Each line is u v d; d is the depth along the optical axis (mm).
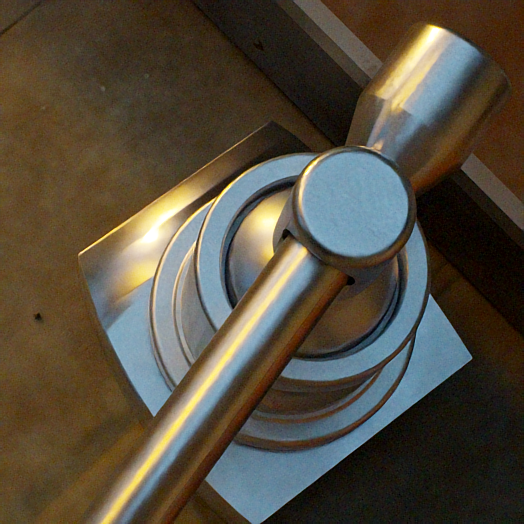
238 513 203
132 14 244
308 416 200
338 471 229
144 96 240
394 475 230
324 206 151
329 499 227
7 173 232
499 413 237
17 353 224
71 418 223
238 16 229
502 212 203
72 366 224
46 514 217
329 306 157
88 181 234
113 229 233
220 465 203
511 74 251
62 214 231
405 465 231
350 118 224
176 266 203
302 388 177
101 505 151
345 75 212
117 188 235
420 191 158
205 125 241
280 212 177
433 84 155
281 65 231
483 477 234
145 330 206
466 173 203
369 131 156
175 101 241
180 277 202
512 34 253
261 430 200
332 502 227
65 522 217
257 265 175
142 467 151
